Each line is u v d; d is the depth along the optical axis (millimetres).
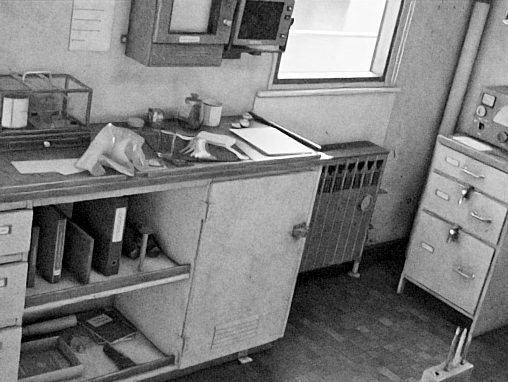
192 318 2920
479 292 3743
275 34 3077
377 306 3952
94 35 2760
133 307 3175
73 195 2390
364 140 3951
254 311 3138
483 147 3745
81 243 2630
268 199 2931
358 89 3735
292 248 3135
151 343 3096
